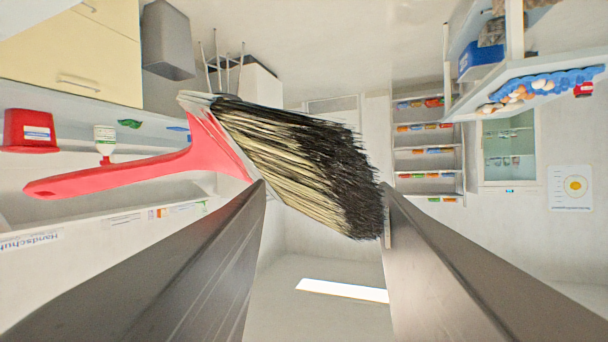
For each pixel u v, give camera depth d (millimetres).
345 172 54
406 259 66
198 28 1887
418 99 3093
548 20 1963
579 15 1911
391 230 77
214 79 2498
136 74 1198
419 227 60
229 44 2141
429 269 53
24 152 1018
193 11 1687
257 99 2317
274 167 77
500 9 1166
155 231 1908
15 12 430
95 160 1490
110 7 1094
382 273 3277
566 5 1780
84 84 990
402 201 75
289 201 108
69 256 1394
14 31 485
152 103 1891
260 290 2941
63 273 1366
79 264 1437
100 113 1136
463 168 2883
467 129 2926
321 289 2825
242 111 59
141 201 1809
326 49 2300
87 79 1001
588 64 867
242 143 74
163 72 1769
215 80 2493
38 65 861
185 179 2206
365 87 3446
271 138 58
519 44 897
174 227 2076
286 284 3069
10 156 1155
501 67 929
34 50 852
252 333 2168
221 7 1657
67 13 945
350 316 2359
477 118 1848
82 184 118
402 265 68
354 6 1700
